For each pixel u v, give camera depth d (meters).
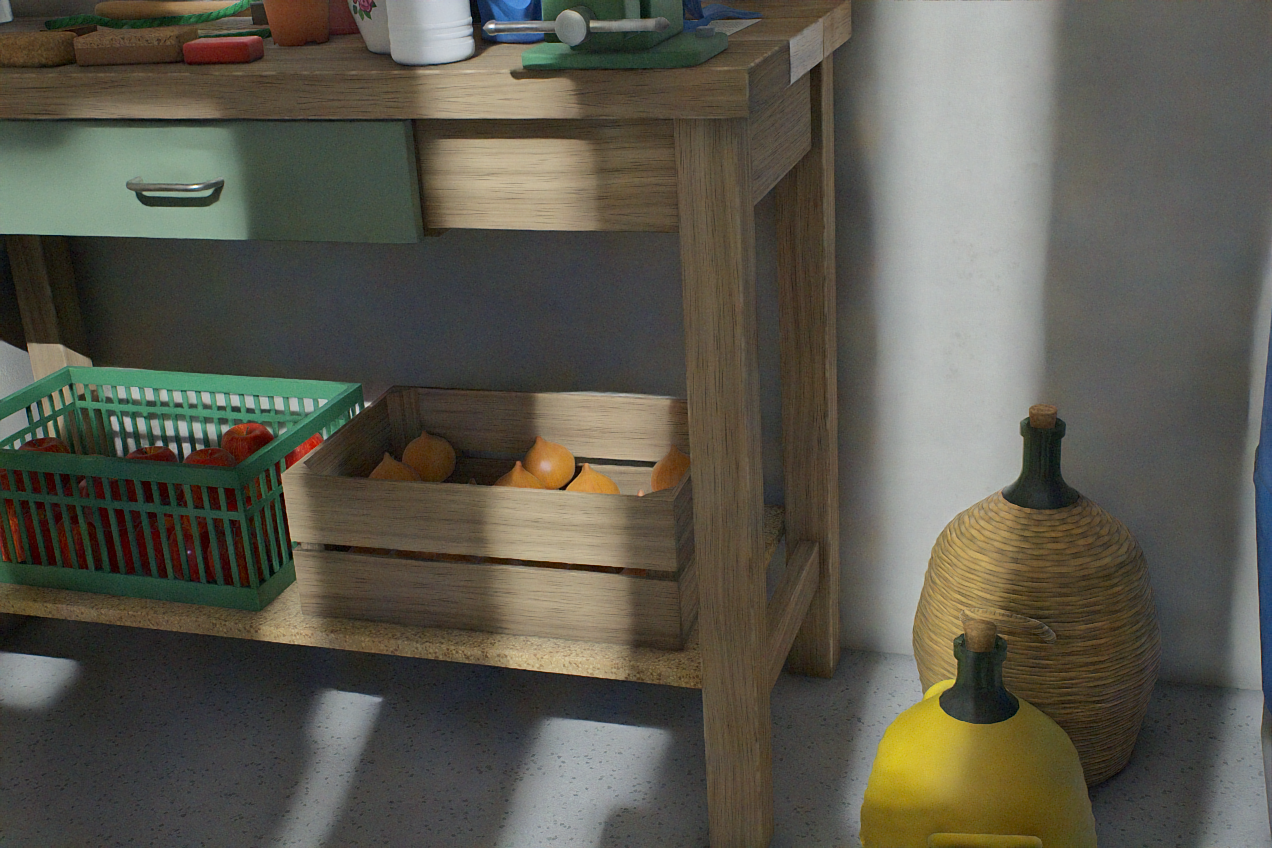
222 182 1.575
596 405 1.951
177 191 1.561
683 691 2.047
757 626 1.609
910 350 1.947
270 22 1.671
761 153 1.572
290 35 1.664
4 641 2.289
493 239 2.064
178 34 1.594
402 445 2.029
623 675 1.688
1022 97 1.798
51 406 2.158
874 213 1.898
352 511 1.757
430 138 1.516
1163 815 1.744
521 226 1.521
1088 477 1.938
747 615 1.592
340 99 1.485
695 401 1.522
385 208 1.536
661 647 1.707
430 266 2.106
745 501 1.545
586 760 1.910
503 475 1.858
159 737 2.017
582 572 1.705
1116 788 1.796
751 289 1.501
